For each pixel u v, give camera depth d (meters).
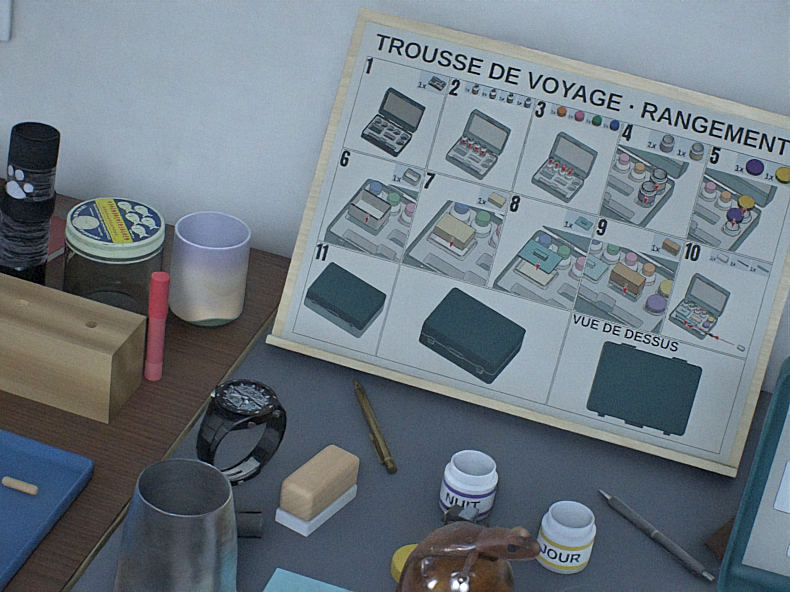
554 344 1.582
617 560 1.433
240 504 1.430
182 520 1.218
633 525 1.477
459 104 1.599
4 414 1.487
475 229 1.596
